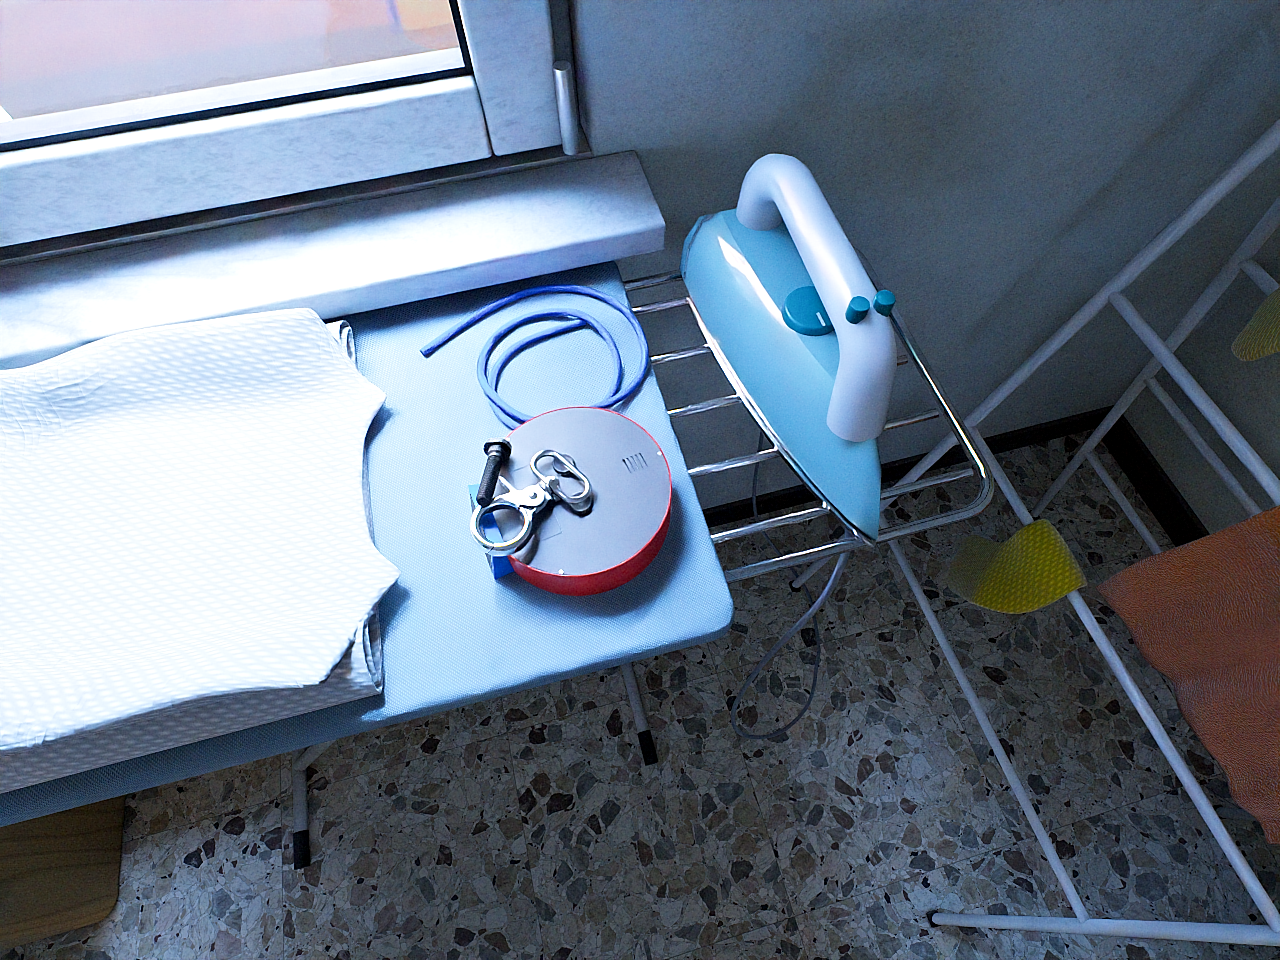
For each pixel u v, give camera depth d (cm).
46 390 46.7
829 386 44.7
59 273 52.9
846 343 39.8
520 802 116.3
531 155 58.5
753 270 49.2
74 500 45.7
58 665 38.9
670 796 116.5
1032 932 107.0
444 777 118.2
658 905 109.0
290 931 107.8
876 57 58.3
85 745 38.2
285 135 49.5
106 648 40.4
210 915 108.8
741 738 120.9
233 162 50.2
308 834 113.2
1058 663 126.7
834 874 110.9
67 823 103.2
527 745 120.6
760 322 48.1
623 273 72.4
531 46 48.7
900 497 143.2
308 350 49.9
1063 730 121.1
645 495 43.8
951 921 102.2
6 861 91.8
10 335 50.0
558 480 43.1
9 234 50.3
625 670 124.6
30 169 46.9
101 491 46.1
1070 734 120.8
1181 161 81.2
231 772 118.8
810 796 116.4
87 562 43.8
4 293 52.0
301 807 114.3
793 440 48.3
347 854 112.8
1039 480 144.9
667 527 45.8
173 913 109.0
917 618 130.9
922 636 129.3
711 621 43.7
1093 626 74.4
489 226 55.0
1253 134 80.4
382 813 115.6
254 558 44.5
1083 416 143.6
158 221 55.0
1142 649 73.3
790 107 60.3
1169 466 135.8
